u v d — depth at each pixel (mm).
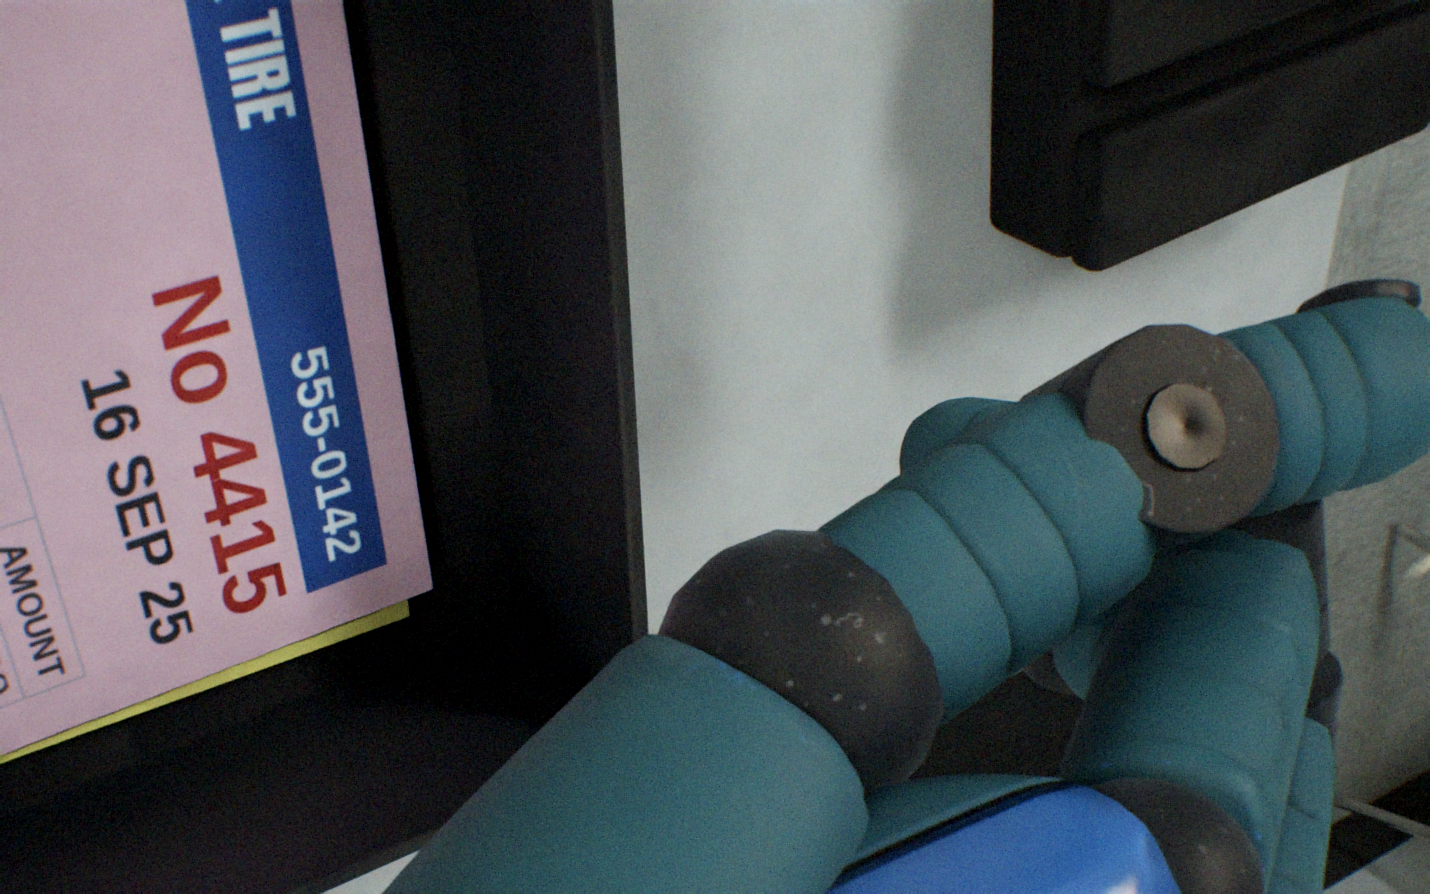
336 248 323
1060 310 457
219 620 348
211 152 302
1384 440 139
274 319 323
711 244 384
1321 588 155
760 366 409
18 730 335
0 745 334
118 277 303
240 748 363
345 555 357
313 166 313
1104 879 115
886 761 124
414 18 318
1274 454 134
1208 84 401
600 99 282
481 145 327
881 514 128
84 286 301
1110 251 399
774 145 381
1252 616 141
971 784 124
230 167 305
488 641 390
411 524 362
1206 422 132
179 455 326
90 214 295
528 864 113
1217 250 480
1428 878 2891
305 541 350
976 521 127
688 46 357
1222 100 396
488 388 365
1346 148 428
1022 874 115
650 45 352
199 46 292
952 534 127
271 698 373
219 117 299
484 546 385
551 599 375
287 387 331
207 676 356
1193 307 487
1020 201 411
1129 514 130
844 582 123
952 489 129
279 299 322
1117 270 462
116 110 289
